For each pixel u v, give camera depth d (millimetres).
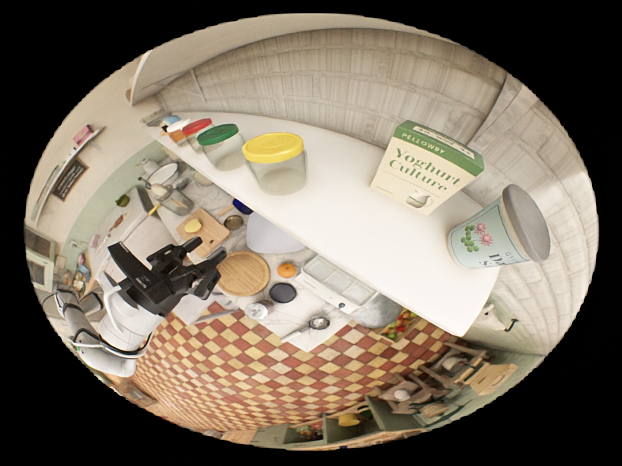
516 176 107
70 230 482
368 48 57
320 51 87
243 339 1174
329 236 177
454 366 679
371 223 183
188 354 1017
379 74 107
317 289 576
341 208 192
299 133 270
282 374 989
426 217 185
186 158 257
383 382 872
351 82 144
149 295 101
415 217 185
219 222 746
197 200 813
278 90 220
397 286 151
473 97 62
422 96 112
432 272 155
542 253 50
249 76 193
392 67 83
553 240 85
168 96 401
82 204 549
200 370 918
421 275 155
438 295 143
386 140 229
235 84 231
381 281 154
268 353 1110
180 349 1035
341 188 205
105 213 847
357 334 1192
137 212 820
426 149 108
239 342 1154
